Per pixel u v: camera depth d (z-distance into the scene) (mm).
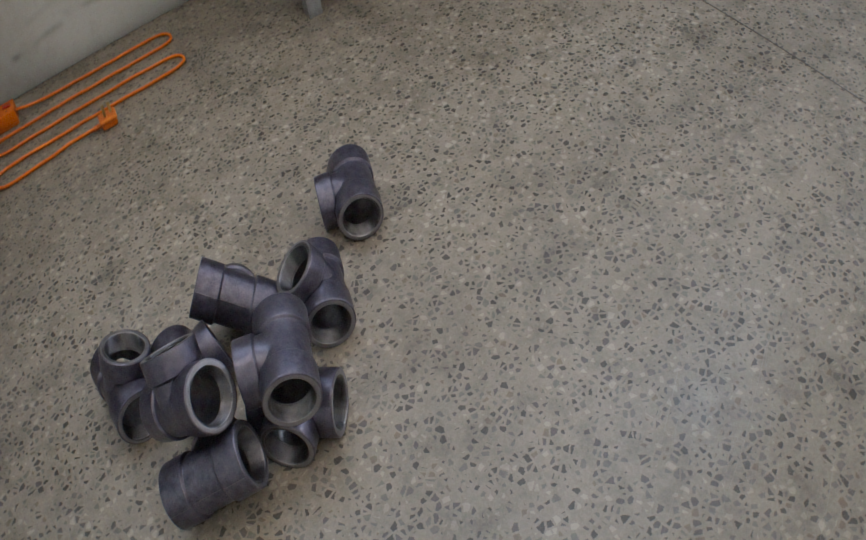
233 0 1923
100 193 1480
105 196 1469
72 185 1518
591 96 1405
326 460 1000
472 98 1460
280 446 1004
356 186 1221
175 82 1705
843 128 1242
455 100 1465
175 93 1673
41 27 1791
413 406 1033
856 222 1103
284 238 1294
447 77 1520
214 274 1086
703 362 997
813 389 938
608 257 1145
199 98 1639
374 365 1089
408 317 1136
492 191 1282
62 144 1632
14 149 1660
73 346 1214
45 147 1640
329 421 973
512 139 1361
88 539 972
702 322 1039
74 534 980
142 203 1431
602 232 1180
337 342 1119
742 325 1023
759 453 897
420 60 1577
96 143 1605
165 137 1564
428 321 1124
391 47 1630
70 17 1822
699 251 1122
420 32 1650
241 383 921
